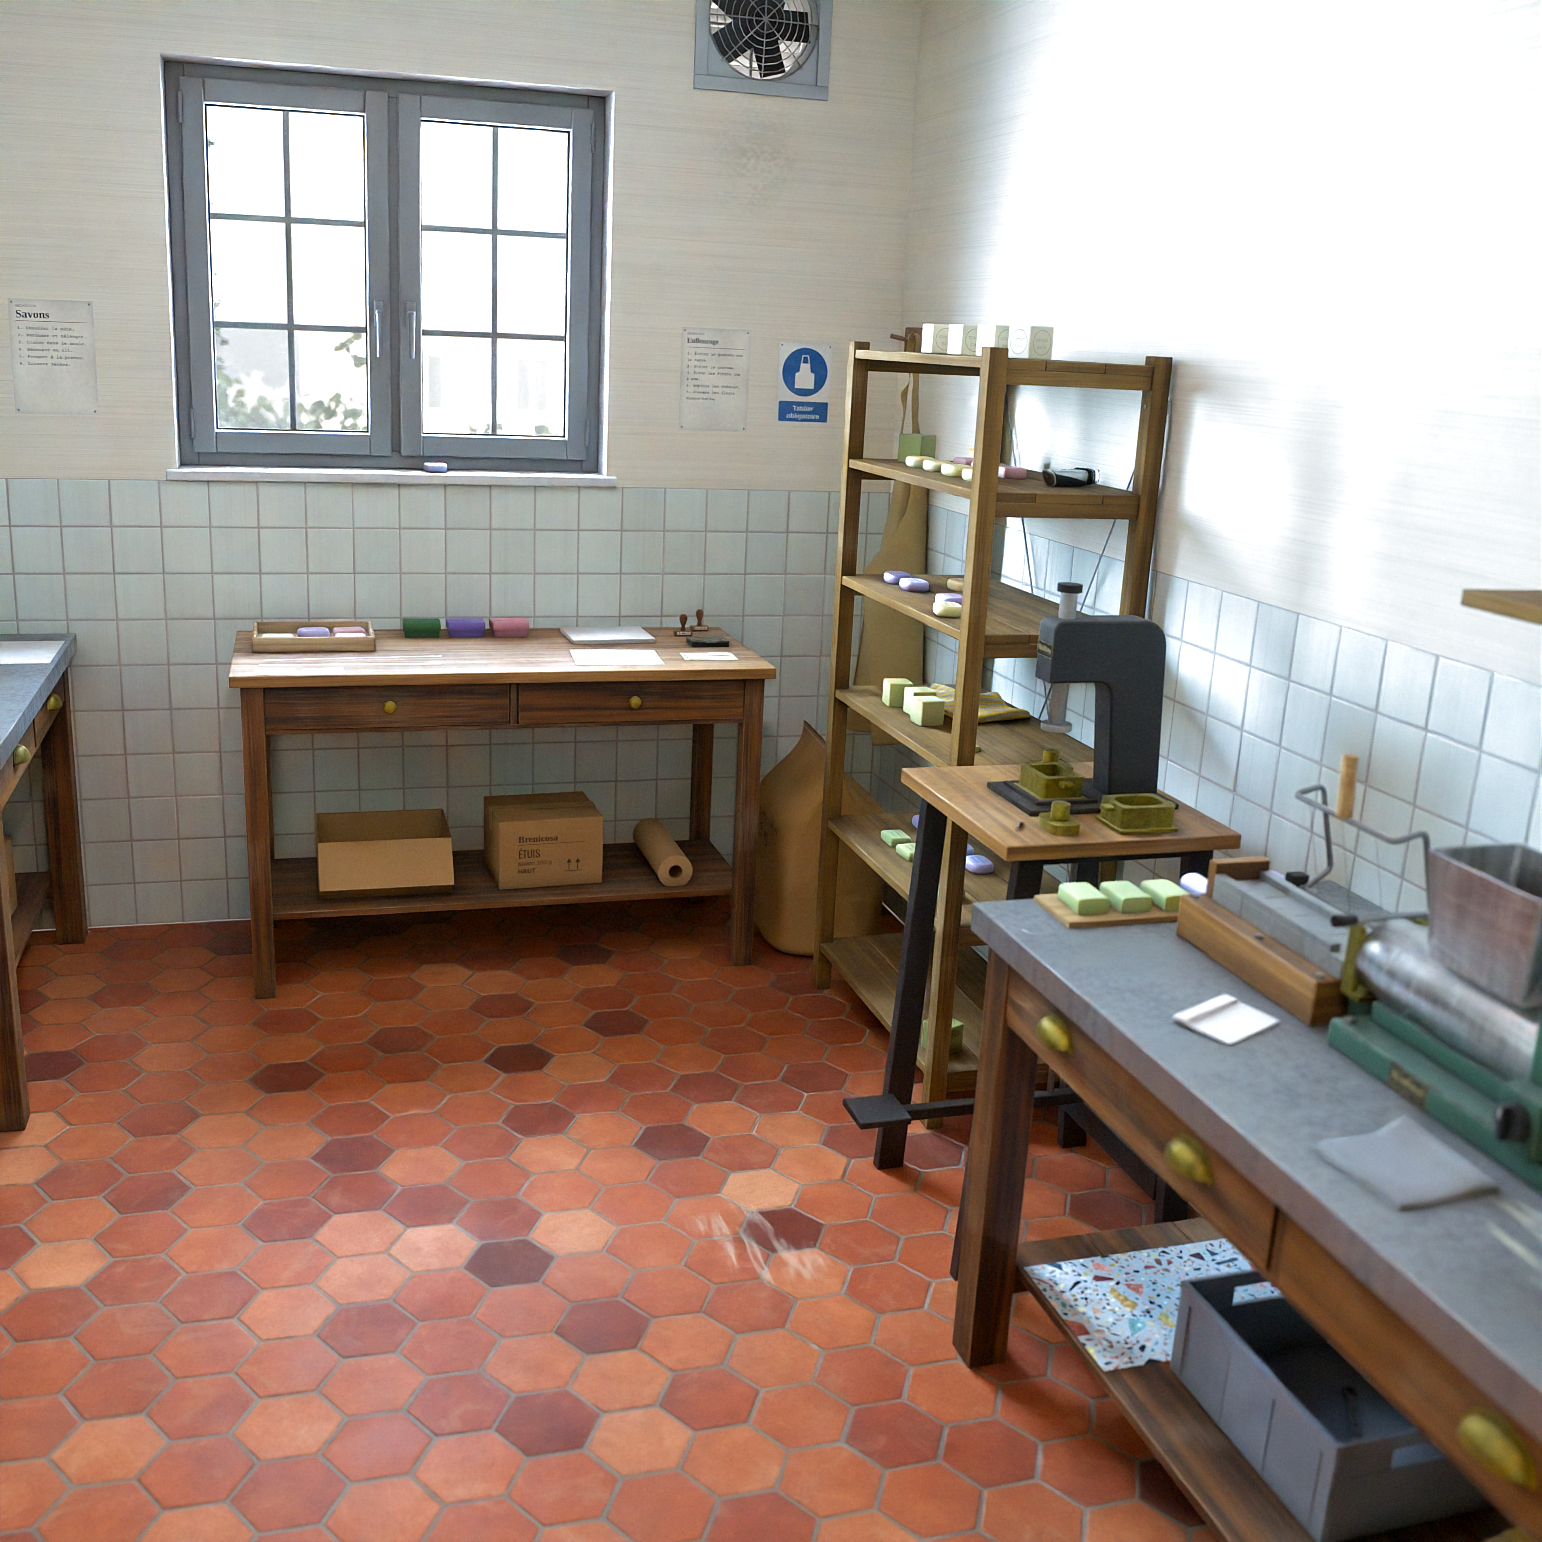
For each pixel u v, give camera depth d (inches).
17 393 161.32
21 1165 127.99
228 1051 150.16
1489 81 93.51
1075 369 126.21
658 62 170.67
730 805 197.27
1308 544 112.72
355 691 156.35
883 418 189.20
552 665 163.32
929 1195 130.90
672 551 186.22
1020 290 155.80
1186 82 125.51
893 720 150.01
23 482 163.89
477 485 177.62
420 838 178.86
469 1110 141.32
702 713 167.55
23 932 155.78
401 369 175.64
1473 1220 66.71
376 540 176.04
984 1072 104.26
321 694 155.46
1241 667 121.46
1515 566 93.30
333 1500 93.20
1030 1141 140.67
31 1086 141.21
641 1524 92.67
